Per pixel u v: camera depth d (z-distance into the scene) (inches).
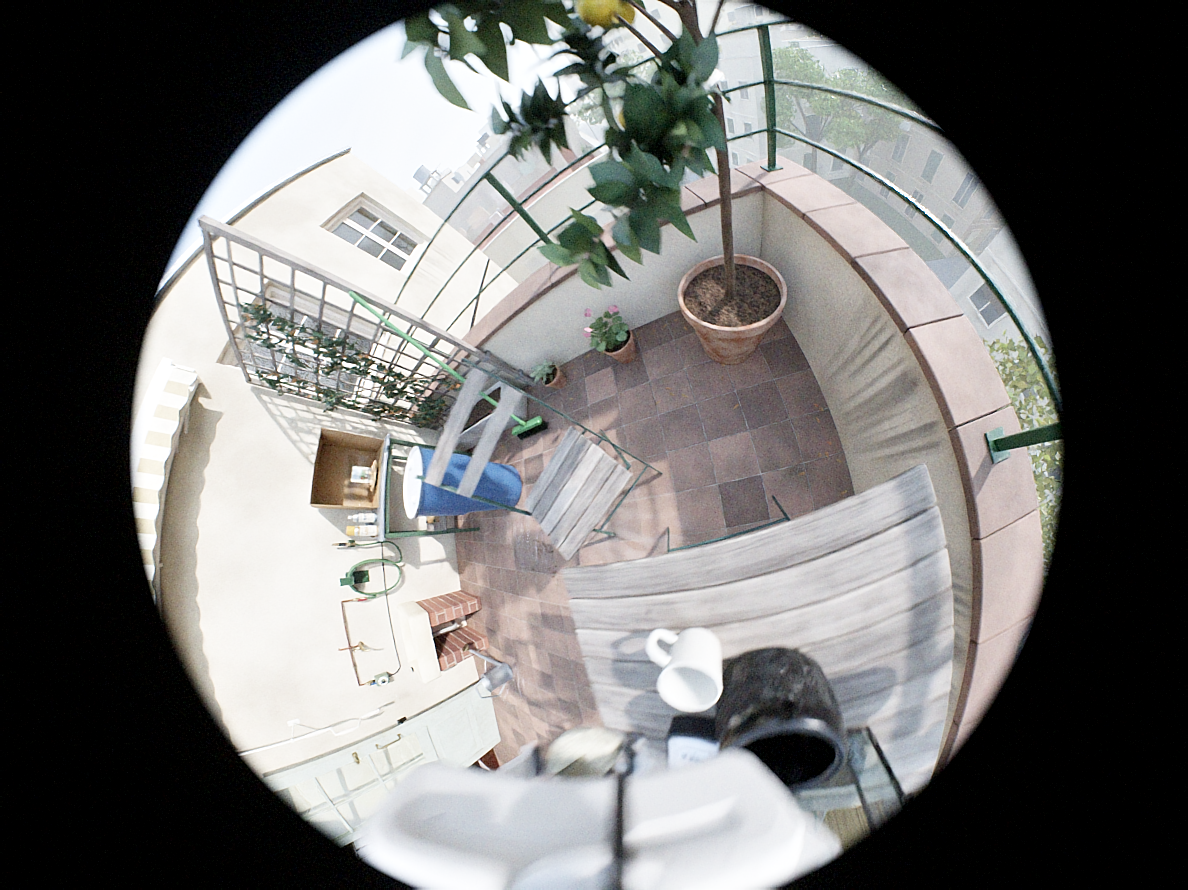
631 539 40.77
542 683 44.67
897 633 3.87
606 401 48.76
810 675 4.63
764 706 4.28
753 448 32.38
